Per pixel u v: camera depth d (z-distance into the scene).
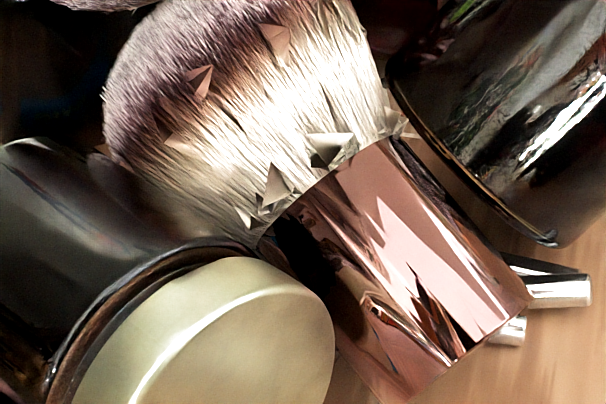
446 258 0.344
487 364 0.386
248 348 0.312
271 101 0.344
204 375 0.304
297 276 0.353
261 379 0.322
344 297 0.346
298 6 0.350
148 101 0.350
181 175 0.354
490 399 0.376
